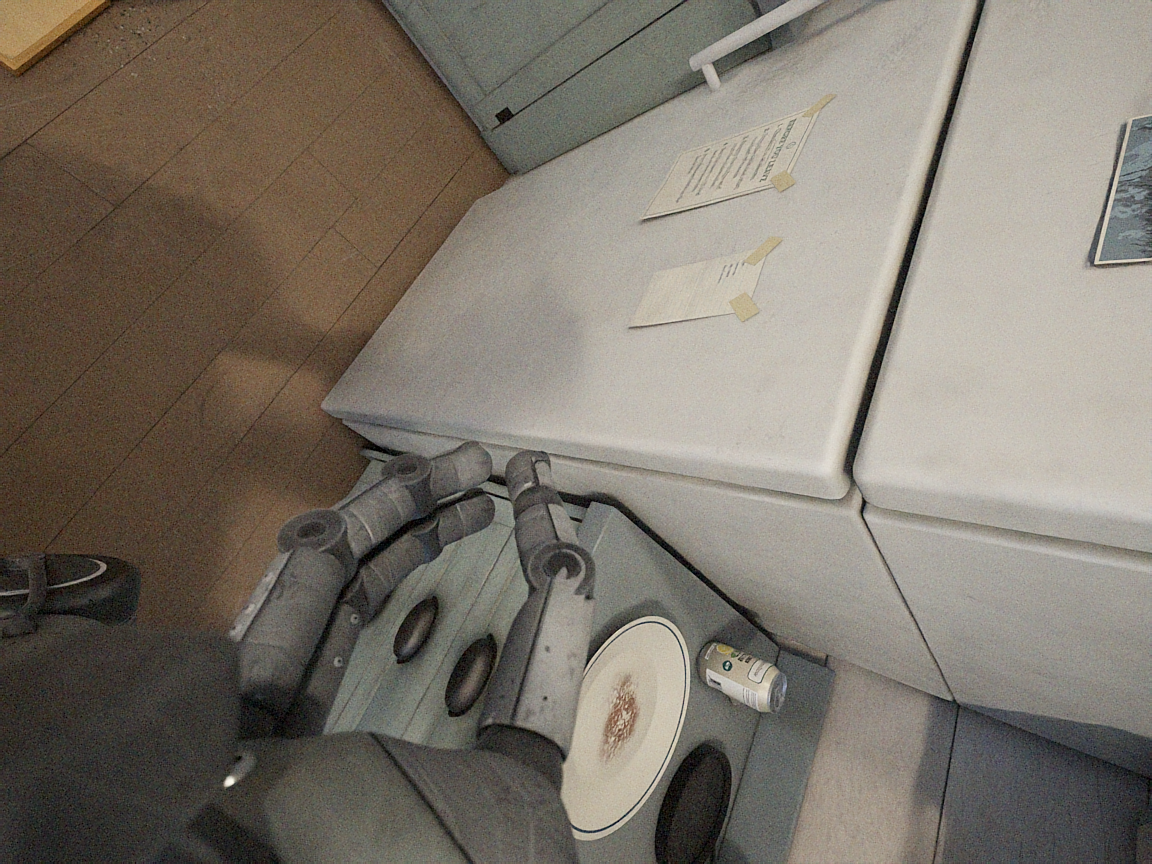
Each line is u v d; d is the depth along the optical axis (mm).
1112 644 350
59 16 856
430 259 1365
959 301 338
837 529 396
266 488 1127
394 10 1240
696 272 542
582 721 564
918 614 483
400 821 78
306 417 1175
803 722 865
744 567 632
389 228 1281
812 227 473
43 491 885
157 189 964
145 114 944
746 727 877
